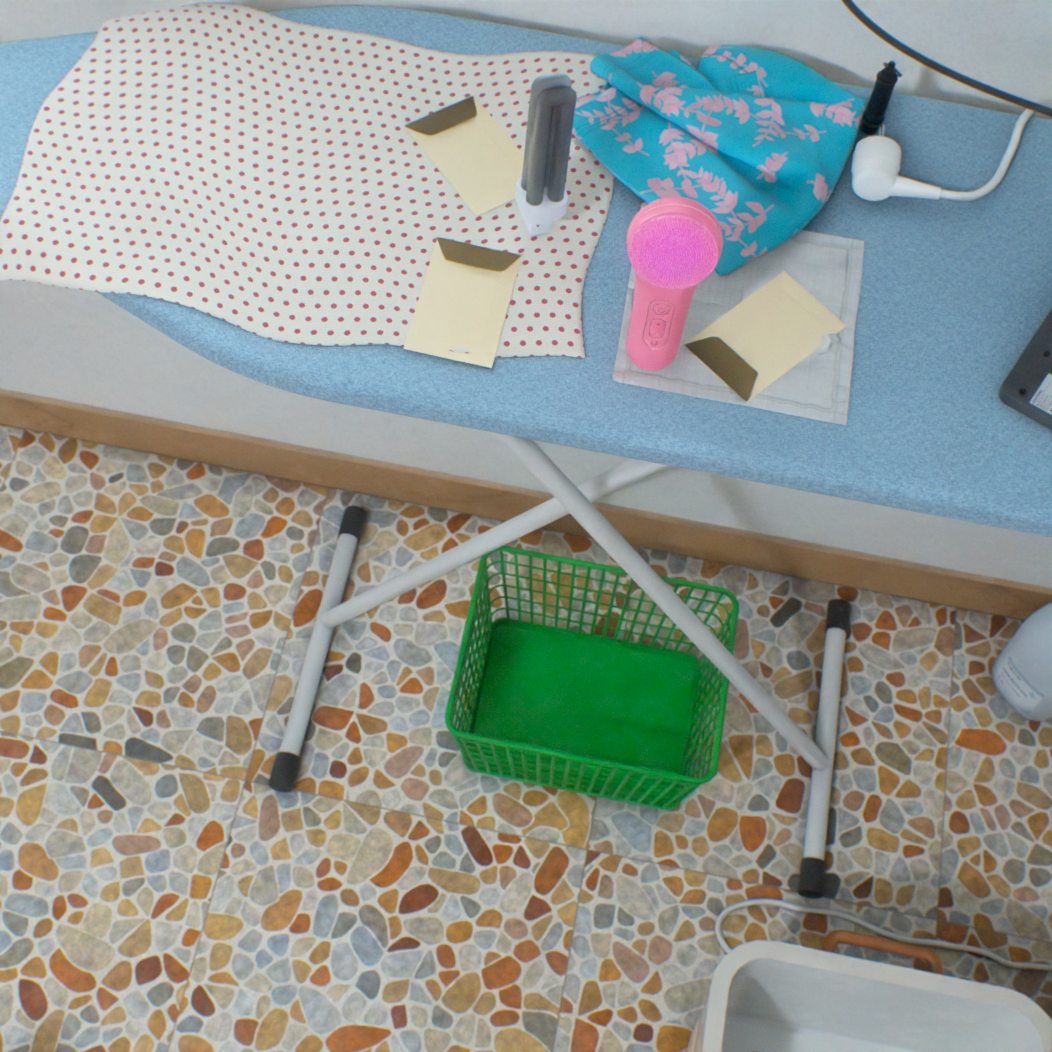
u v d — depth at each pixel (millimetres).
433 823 1912
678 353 1179
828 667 2010
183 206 1224
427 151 1260
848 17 1326
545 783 1926
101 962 1815
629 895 1881
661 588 1645
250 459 2106
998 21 1301
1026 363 1178
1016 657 1949
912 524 1957
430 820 1914
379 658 2012
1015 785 1970
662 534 2070
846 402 1165
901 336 1198
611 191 1250
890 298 1214
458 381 1159
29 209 1213
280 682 1990
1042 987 1851
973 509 1136
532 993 1821
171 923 1840
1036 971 1860
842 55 1361
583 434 1149
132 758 1934
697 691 1990
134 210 1220
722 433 1148
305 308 1183
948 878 1909
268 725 1962
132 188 1230
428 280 1198
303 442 2064
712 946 1856
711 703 1884
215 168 1244
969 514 1140
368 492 2121
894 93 1320
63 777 1918
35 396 2087
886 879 1905
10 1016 1782
